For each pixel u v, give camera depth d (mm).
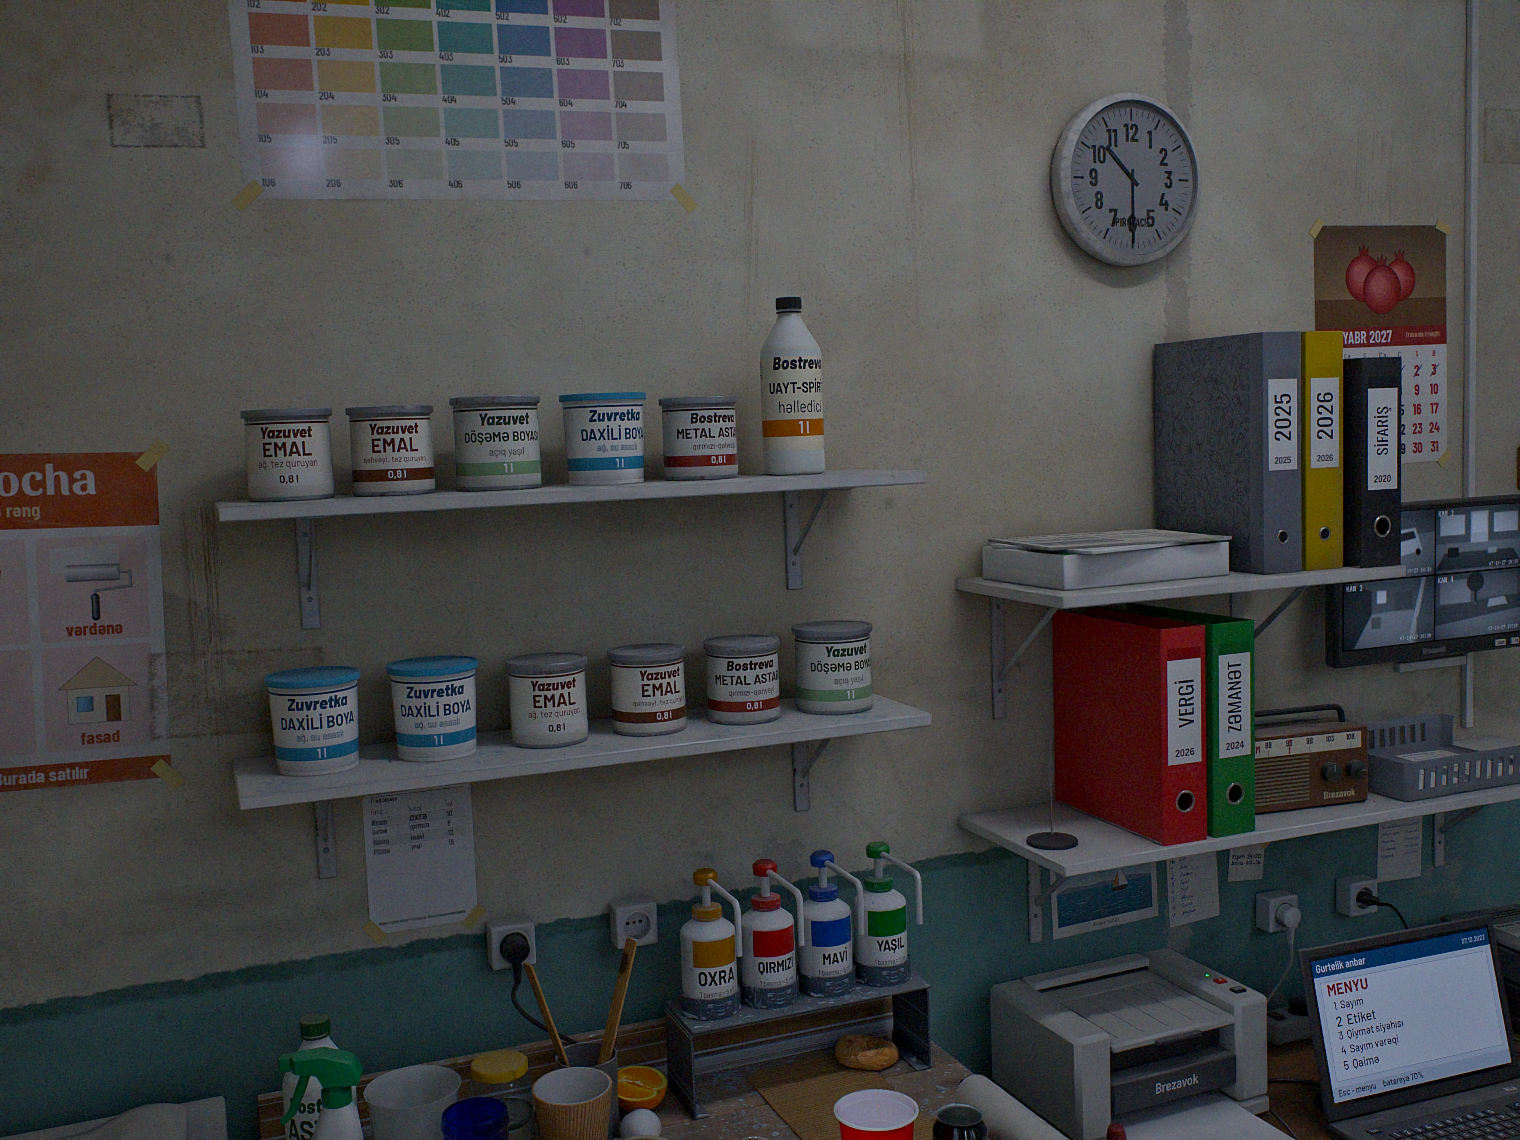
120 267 1797
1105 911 2411
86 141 1773
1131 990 2269
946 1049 2319
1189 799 2141
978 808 2308
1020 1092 2201
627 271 2034
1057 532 2324
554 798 2051
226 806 1889
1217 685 2099
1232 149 2394
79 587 1806
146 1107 1793
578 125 1992
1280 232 2442
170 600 1846
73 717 1814
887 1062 2106
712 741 1896
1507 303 2641
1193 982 2252
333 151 1878
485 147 1949
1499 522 2550
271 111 1847
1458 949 2243
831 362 2158
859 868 2237
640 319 2046
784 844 2188
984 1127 1713
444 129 1927
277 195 1857
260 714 1897
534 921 2053
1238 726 2119
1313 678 2539
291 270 1870
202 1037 1900
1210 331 2405
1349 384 2181
